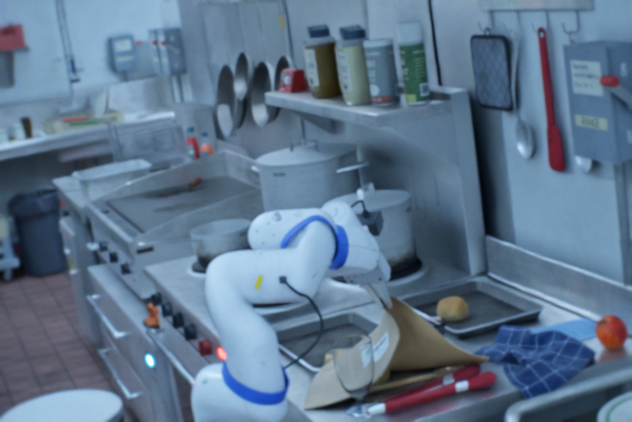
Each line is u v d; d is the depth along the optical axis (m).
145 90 8.345
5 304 7.050
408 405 2.301
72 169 8.287
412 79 3.033
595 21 2.495
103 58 8.247
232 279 1.820
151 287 4.114
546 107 2.704
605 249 2.649
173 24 6.048
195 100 5.922
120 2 8.233
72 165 8.283
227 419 1.849
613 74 2.343
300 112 3.858
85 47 8.191
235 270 1.821
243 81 4.869
